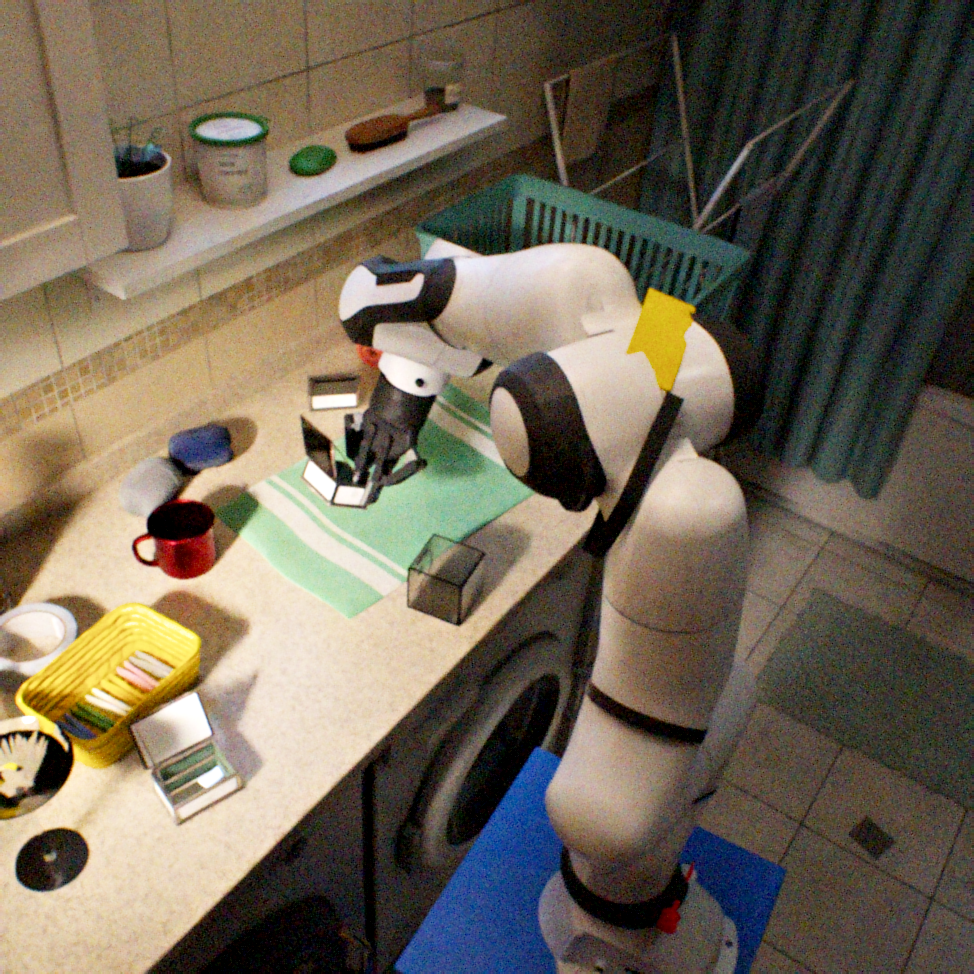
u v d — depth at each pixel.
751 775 2.251
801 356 2.593
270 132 1.478
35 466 1.384
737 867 1.171
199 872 1.037
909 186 2.219
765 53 2.250
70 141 0.875
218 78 1.353
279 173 1.431
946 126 2.090
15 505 1.367
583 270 0.766
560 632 1.805
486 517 1.493
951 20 1.981
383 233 1.818
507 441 0.723
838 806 2.205
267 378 1.698
